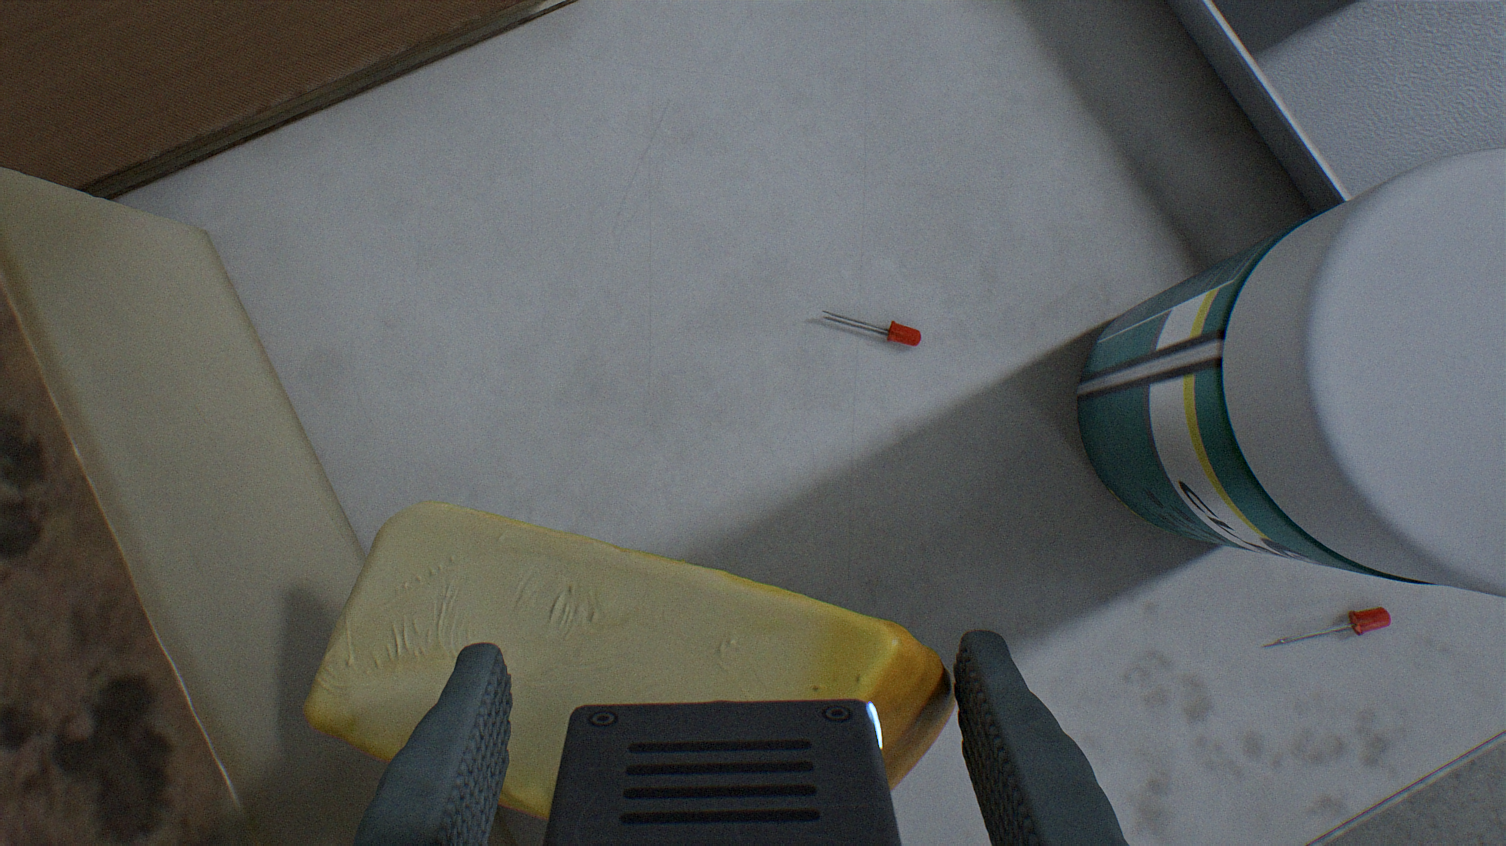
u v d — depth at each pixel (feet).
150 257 1.204
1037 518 1.205
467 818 0.670
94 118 1.332
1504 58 1.234
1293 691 1.151
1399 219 0.638
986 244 1.262
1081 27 1.296
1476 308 0.626
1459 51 1.240
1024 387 1.231
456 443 1.280
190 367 1.158
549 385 1.282
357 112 1.364
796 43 1.326
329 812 0.965
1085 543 1.196
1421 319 0.627
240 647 0.982
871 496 1.226
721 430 1.254
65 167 1.324
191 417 1.109
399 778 0.656
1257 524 0.803
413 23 1.314
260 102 1.315
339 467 1.288
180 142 1.316
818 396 1.250
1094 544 1.195
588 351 1.284
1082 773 0.634
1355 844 3.277
